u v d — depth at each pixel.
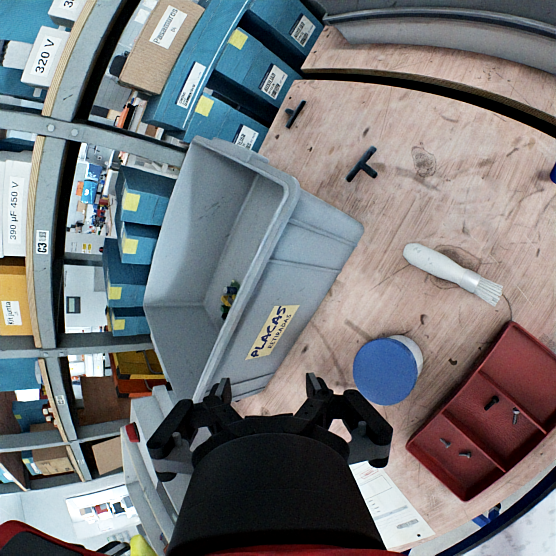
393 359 0.238
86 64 0.220
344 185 0.355
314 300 0.360
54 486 0.690
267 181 0.468
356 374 0.267
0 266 0.314
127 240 0.469
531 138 0.167
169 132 0.496
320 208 0.247
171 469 0.105
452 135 0.238
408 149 0.282
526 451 0.154
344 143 0.353
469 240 0.236
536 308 0.181
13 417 0.713
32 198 0.285
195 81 0.362
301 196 0.223
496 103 0.204
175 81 0.340
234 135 0.482
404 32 0.234
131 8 0.388
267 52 0.390
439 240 0.262
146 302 0.509
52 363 0.467
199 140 0.349
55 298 0.576
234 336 0.293
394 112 0.291
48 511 2.201
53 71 0.199
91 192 4.039
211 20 0.295
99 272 1.928
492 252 0.217
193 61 0.334
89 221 4.483
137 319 0.599
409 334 0.287
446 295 0.256
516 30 0.106
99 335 0.576
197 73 0.354
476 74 0.197
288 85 0.469
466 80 0.209
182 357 0.449
